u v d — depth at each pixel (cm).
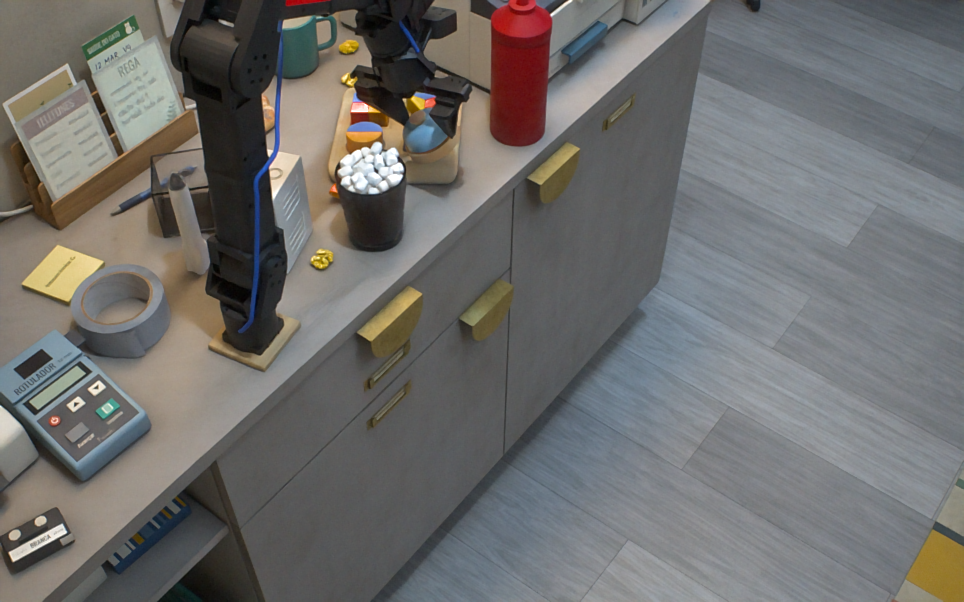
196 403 120.3
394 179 126.9
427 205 141.1
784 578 189.8
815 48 295.5
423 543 195.4
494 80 142.5
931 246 244.3
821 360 222.5
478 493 202.3
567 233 171.0
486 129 151.3
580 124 154.5
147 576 127.4
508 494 202.1
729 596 187.7
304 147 149.1
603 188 174.4
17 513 110.9
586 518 198.5
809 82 285.1
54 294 130.3
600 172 170.0
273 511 135.6
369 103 135.2
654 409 214.7
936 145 268.0
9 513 110.9
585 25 156.8
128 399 116.4
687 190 256.9
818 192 256.4
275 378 122.6
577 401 216.2
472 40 151.4
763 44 296.6
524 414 196.5
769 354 223.7
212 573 155.4
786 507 199.4
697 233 247.3
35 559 106.5
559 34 151.6
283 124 152.5
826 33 300.4
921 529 195.7
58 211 136.9
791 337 226.6
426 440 164.9
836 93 282.0
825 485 202.4
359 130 144.9
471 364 164.9
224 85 98.4
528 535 196.3
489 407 180.1
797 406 214.8
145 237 137.8
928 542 193.4
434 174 143.0
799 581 189.3
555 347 192.6
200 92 101.5
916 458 206.1
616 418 213.4
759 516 198.3
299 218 132.8
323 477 142.4
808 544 194.2
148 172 146.1
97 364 124.1
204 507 133.7
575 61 161.8
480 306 154.4
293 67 157.6
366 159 130.0
